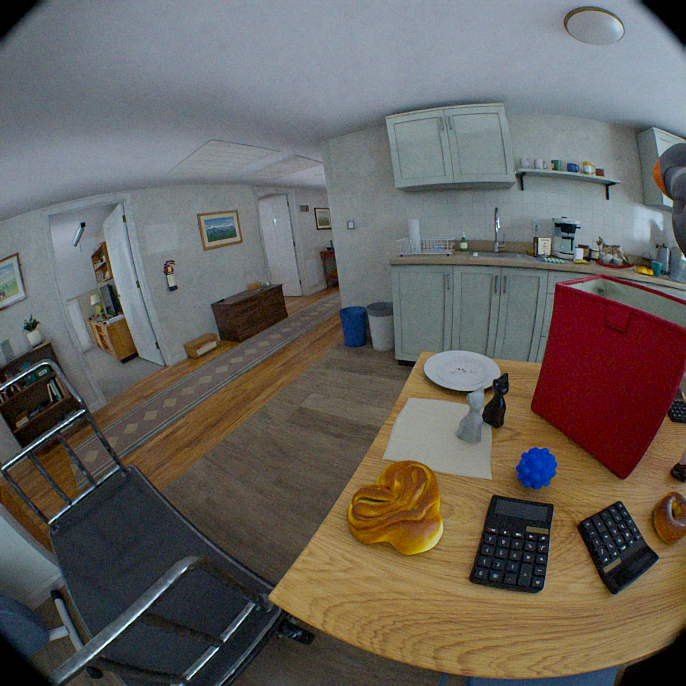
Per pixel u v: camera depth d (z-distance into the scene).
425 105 1.437
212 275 3.203
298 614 0.202
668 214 0.845
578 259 1.229
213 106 1.108
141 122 0.954
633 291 0.341
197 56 0.605
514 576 0.187
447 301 1.719
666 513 0.116
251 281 3.830
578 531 0.207
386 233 2.320
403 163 1.697
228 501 1.112
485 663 0.100
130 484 0.855
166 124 1.110
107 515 0.670
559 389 0.388
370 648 0.154
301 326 3.452
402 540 0.266
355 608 0.207
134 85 0.605
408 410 0.555
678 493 0.125
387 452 0.453
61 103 0.393
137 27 0.275
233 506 1.084
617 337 0.257
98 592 0.346
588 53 0.331
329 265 5.723
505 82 0.915
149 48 0.421
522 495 0.303
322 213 5.246
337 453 1.389
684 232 0.184
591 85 0.565
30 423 1.239
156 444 1.516
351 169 2.198
